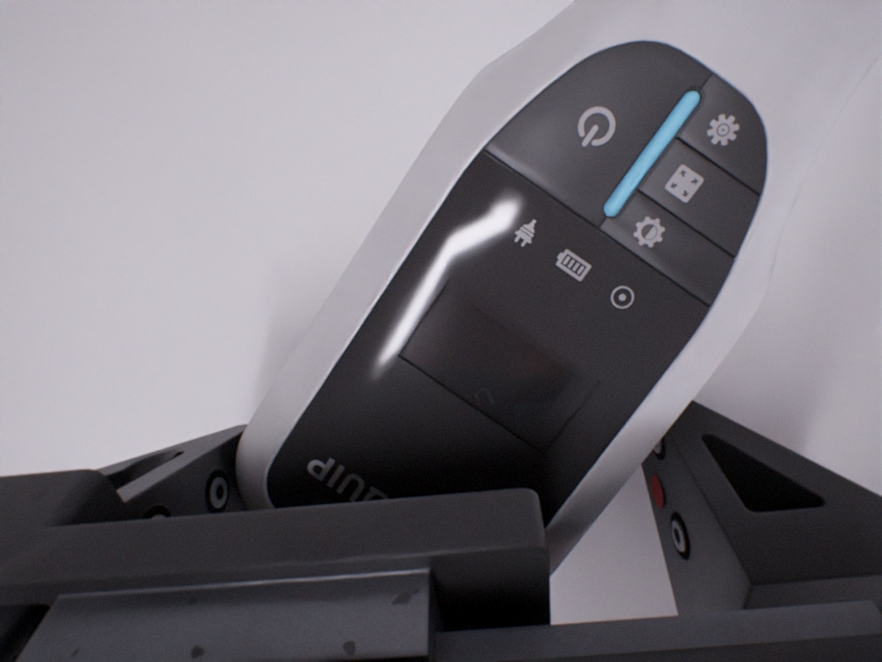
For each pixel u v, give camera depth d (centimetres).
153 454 9.3
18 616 5.5
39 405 15.4
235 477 9.9
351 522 5.3
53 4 13.7
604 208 8.0
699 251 7.9
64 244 14.6
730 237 7.8
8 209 14.6
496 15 13.0
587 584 14.9
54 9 13.7
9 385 15.4
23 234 14.7
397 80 13.4
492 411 8.8
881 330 13.3
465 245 8.2
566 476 8.6
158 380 15.0
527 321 8.3
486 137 8.0
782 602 6.9
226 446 9.7
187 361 14.8
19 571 5.3
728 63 7.3
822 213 13.1
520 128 7.9
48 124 14.2
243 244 14.3
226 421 15.0
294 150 13.8
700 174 7.7
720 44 7.3
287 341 14.5
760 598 6.8
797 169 7.7
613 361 8.3
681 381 8.4
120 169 14.2
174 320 14.7
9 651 5.3
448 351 8.7
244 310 14.5
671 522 9.5
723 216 7.8
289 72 13.5
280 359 14.6
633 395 8.4
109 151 14.2
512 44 13.0
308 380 8.8
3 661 5.2
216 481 9.1
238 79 13.6
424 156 8.4
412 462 8.8
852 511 7.3
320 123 13.7
